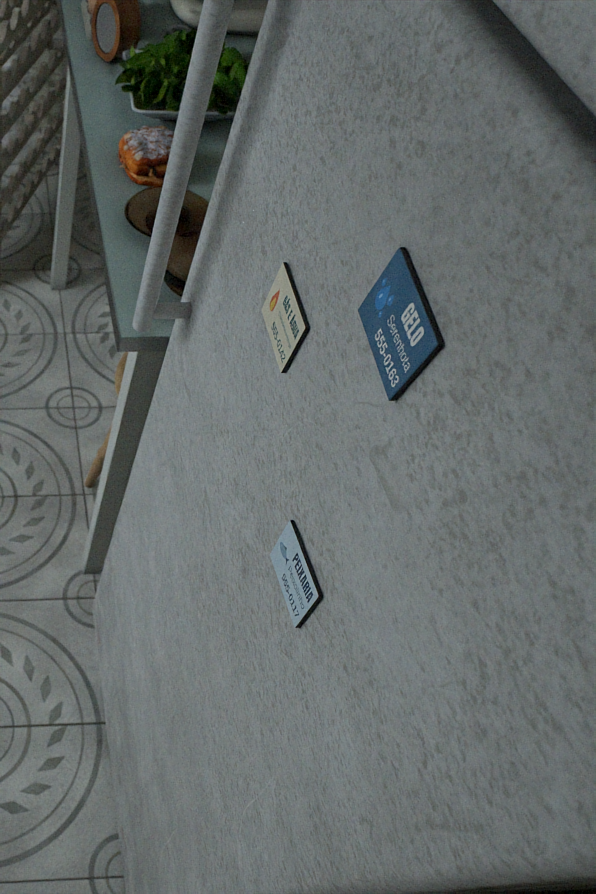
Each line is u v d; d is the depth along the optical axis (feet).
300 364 1.560
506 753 0.972
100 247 3.286
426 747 1.151
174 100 3.578
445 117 1.055
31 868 4.132
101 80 3.981
